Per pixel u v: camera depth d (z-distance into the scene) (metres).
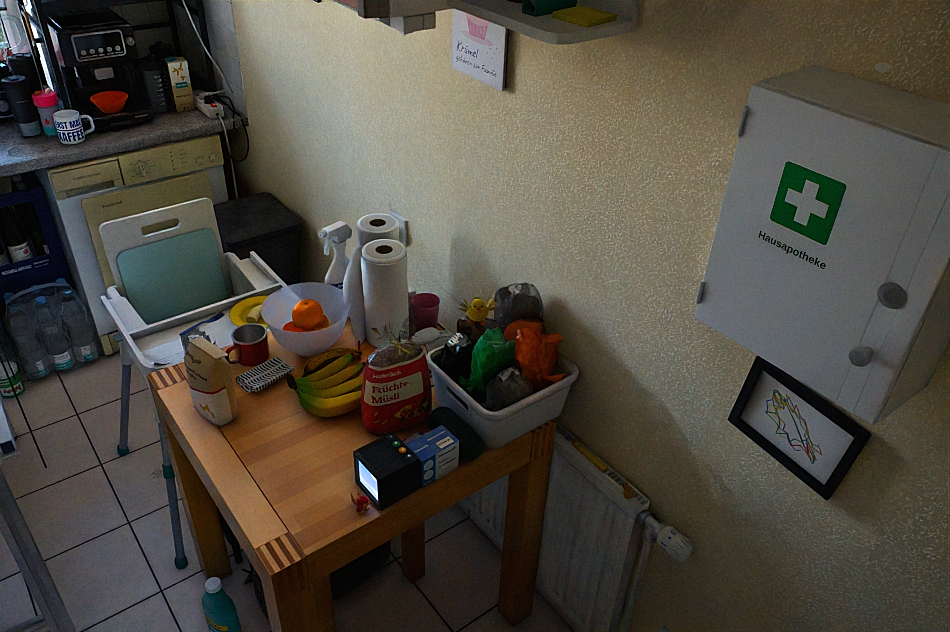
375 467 1.473
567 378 1.665
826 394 1.031
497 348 1.592
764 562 1.444
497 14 1.266
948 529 1.116
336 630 2.100
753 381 1.293
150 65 2.766
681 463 1.541
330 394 1.725
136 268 2.194
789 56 1.074
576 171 1.507
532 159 1.604
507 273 1.820
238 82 2.832
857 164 0.893
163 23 3.057
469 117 1.736
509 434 1.651
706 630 1.655
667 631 1.761
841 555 1.291
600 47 1.350
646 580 1.775
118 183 2.709
